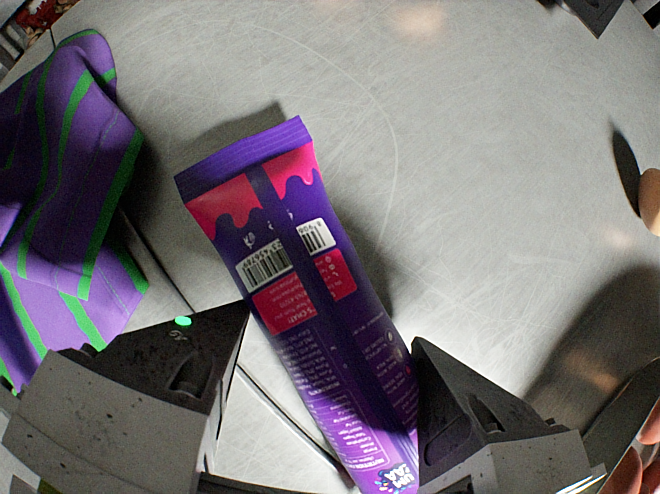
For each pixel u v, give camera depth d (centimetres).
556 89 16.8
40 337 11.6
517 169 15.5
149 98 13.9
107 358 5.9
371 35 15.5
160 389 5.8
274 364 13.2
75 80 9.9
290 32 15.0
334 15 15.5
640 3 56.1
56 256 10.2
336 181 14.3
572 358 14.7
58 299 12.0
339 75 15.0
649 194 14.4
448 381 9.6
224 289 13.4
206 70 14.3
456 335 14.1
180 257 13.3
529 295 14.8
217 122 14.1
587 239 15.6
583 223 15.7
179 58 14.3
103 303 12.4
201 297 13.2
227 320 9.9
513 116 15.9
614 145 17.0
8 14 37.5
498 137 15.6
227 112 14.2
